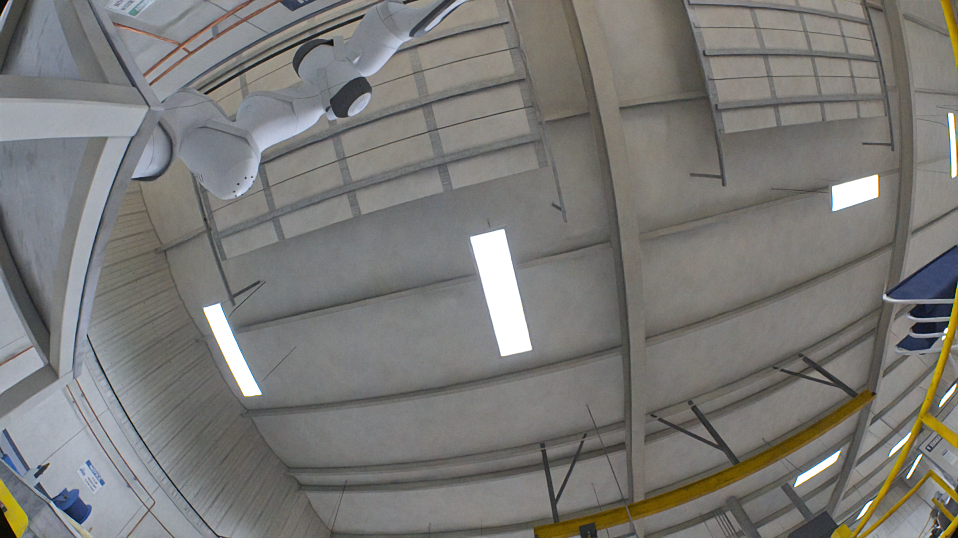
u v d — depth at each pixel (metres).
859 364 4.716
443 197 3.748
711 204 3.819
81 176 0.140
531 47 3.222
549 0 3.077
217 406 4.286
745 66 2.753
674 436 5.039
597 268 4.065
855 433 4.886
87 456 1.893
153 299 3.595
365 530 5.649
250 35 1.471
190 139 0.436
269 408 4.882
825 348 4.695
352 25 2.749
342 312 4.264
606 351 4.481
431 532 5.607
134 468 2.464
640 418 4.288
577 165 3.642
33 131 0.076
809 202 3.794
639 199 3.771
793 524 5.647
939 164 3.386
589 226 3.895
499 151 3.065
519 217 3.827
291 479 5.332
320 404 4.810
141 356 3.168
